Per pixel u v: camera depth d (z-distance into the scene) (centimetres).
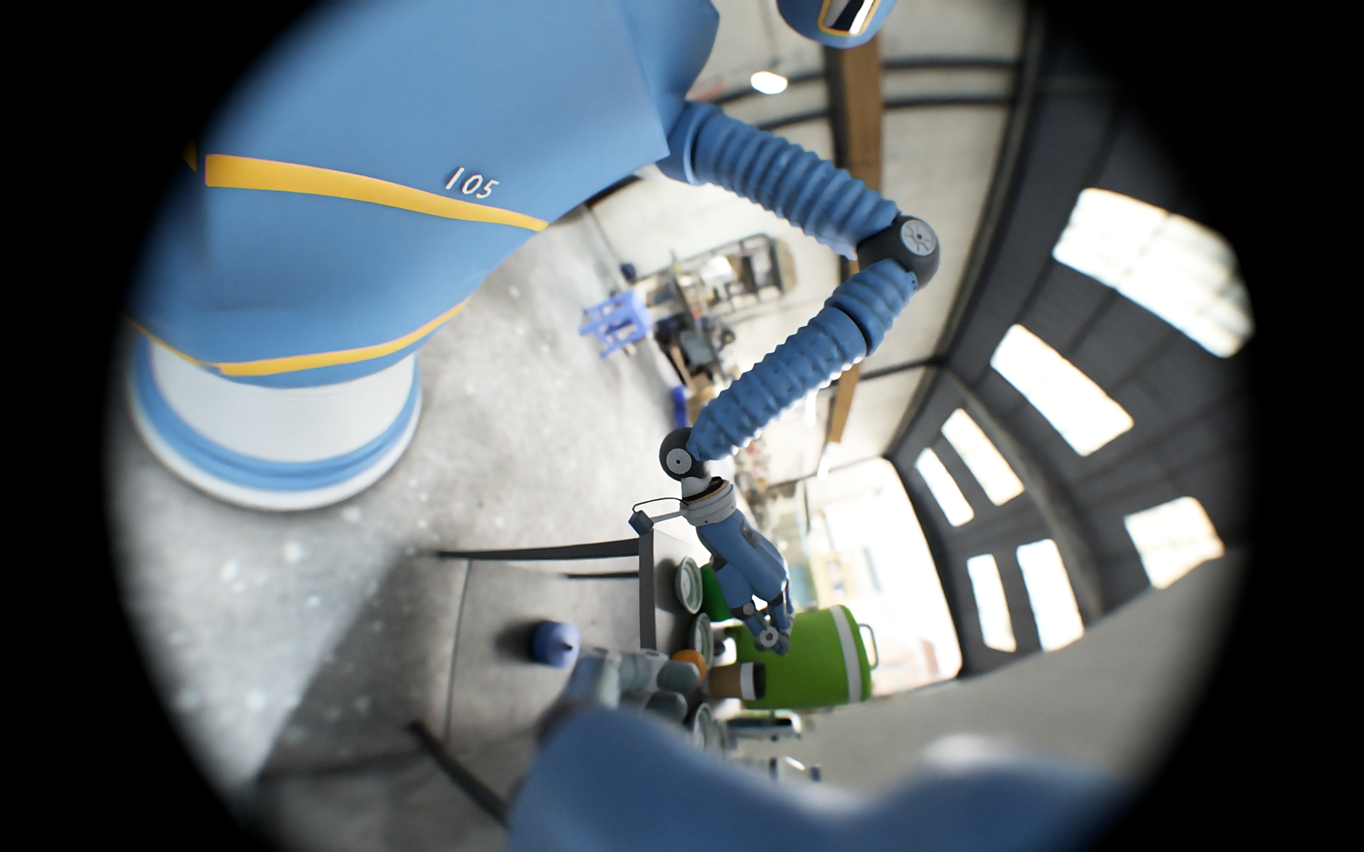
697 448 31.9
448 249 17.7
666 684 13.0
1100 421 130.1
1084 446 158.4
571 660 60.3
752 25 75.4
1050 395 200.5
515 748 40.3
